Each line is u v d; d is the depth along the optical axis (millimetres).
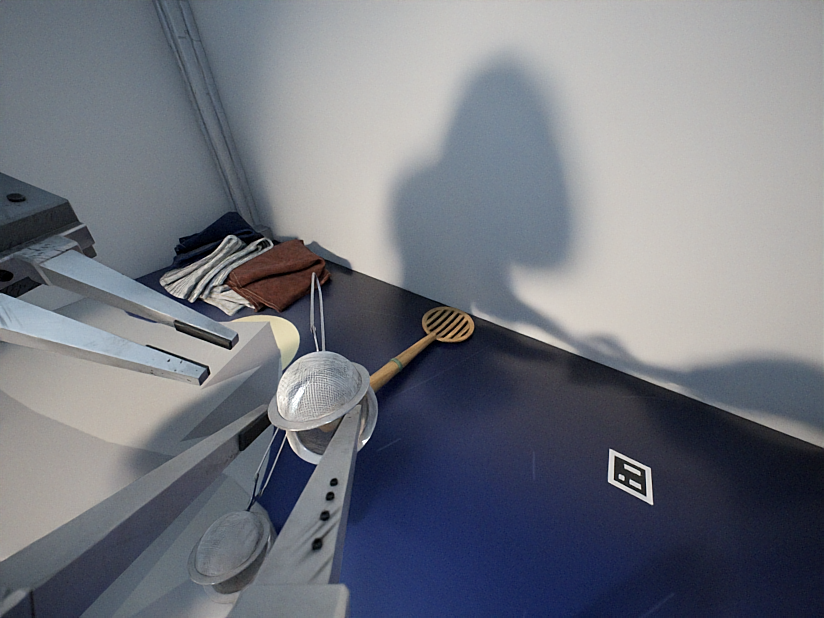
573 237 366
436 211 449
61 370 400
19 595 56
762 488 307
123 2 449
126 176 520
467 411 369
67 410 353
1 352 422
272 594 56
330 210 573
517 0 279
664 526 278
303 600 55
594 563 254
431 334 455
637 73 263
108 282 155
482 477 307
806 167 242
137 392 376
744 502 296
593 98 288
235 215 663
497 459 323
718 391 373
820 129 228
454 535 267
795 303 290
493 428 352
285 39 428
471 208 416
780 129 238
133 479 296
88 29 430
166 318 159
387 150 437
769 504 295
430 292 549
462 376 413
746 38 224
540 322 457
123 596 230
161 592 232
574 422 361
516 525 275
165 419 348
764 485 310
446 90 352
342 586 57
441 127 378
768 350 322
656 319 366
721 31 228
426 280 538
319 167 528
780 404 344
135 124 507
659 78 258
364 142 451
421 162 419
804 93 224
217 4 457
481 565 251
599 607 233
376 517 276
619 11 250
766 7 213
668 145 278
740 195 270
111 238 531
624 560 257
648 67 258
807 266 272
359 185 501
